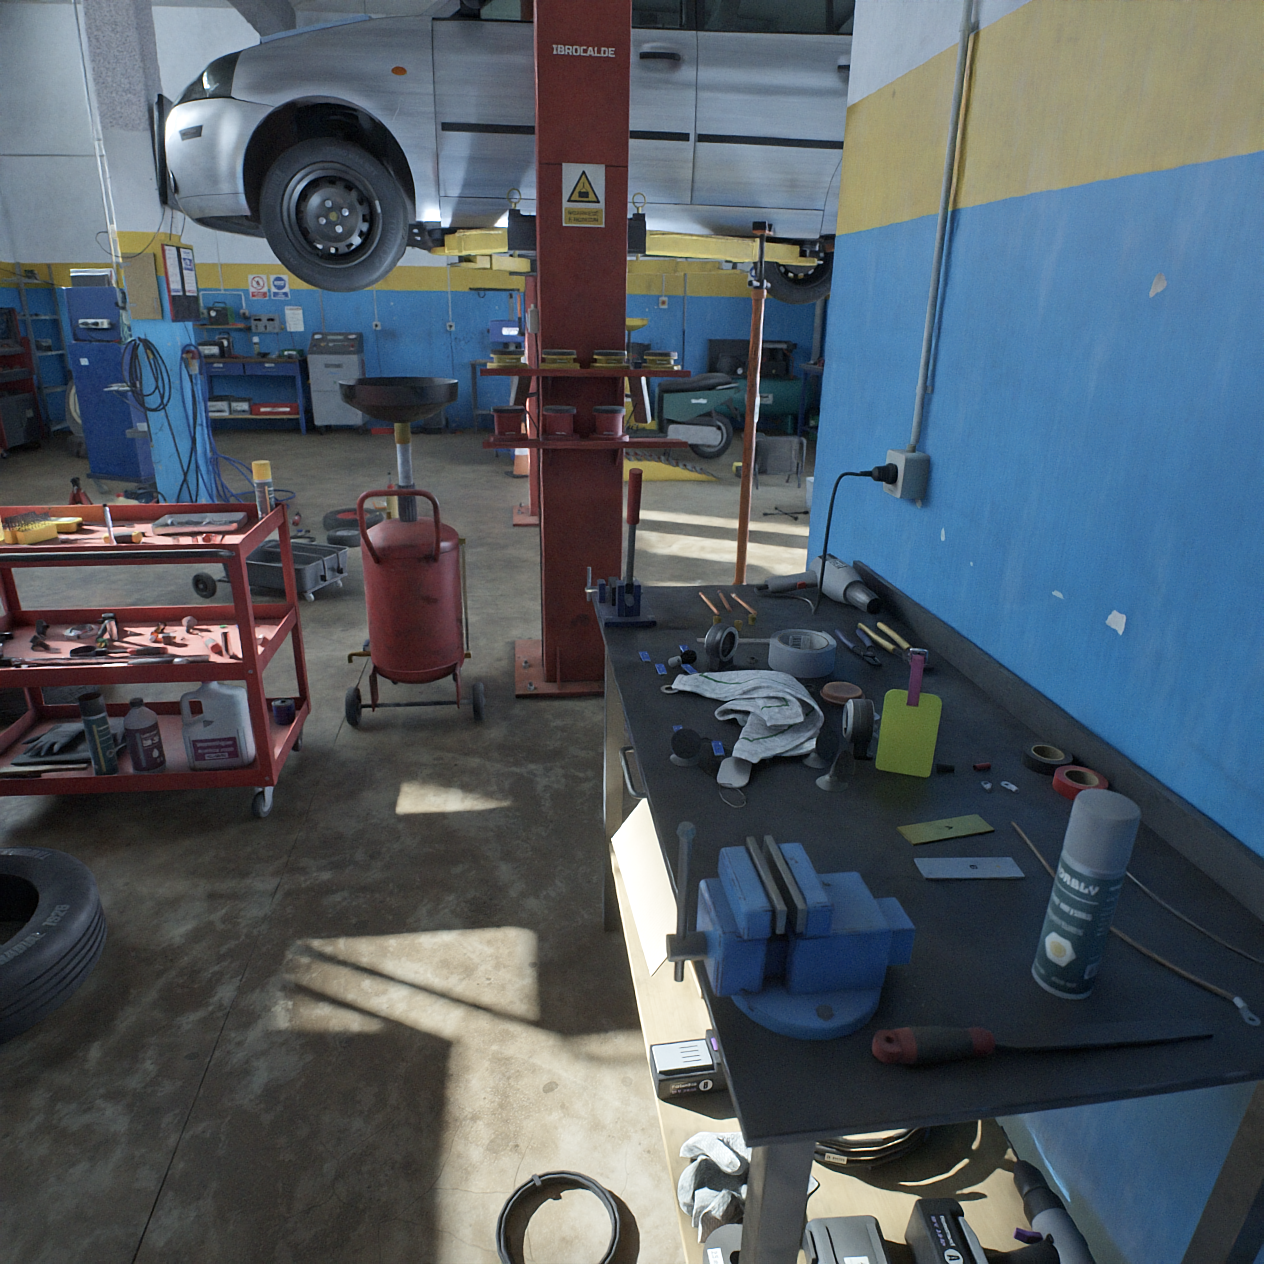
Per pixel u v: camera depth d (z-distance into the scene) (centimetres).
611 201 279.1
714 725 122.3
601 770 277.6
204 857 229.0
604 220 280.9
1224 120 87.6
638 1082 164.9
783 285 506.6
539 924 207.4
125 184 520.4
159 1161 146.1
